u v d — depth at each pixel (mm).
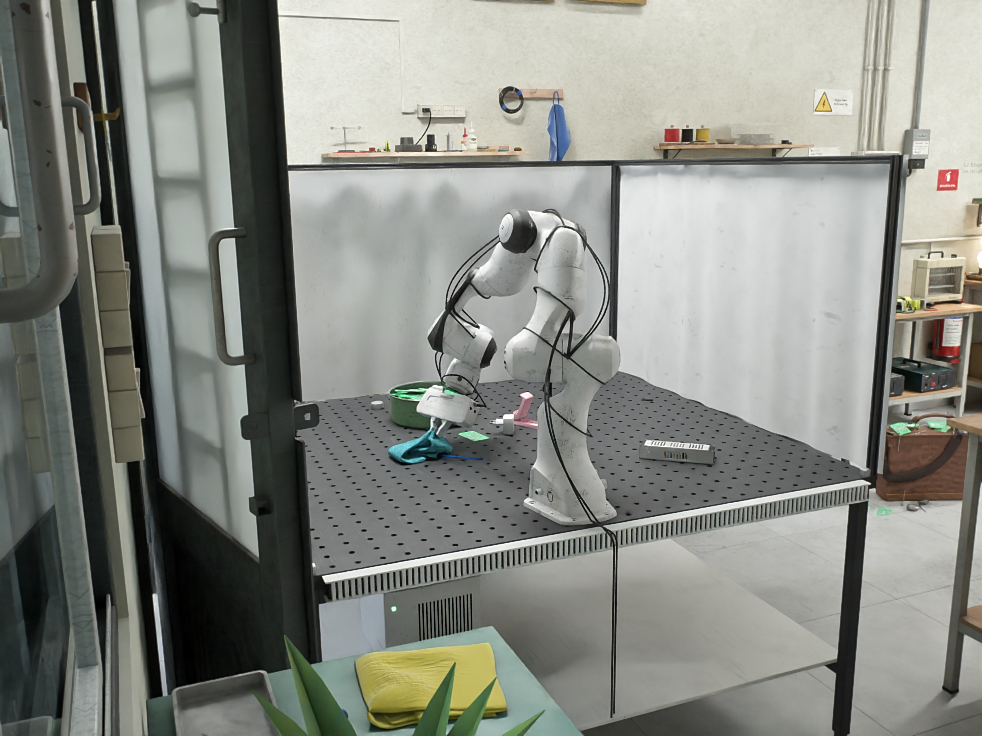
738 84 4589
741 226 2644
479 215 3100
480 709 623
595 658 2374
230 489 1495
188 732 972
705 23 4451
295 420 1330
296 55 3765
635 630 2513
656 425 2670
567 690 2232
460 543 1860
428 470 2306
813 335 2408
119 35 1616
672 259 2984
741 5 4506
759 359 2610
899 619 3014
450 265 3085
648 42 4356
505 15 4065
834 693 2602
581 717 2122
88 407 834
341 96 3866
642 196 3126
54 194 230
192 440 1617
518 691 1042
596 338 1981
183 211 1483
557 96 4218
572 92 4259
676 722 2479
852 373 2294
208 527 1590
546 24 4146
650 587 2765
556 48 4187
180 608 1871
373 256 2985
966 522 2483
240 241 1290
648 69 4384
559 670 2320
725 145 4375
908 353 5393
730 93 4582
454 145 4095
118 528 895
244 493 1446
